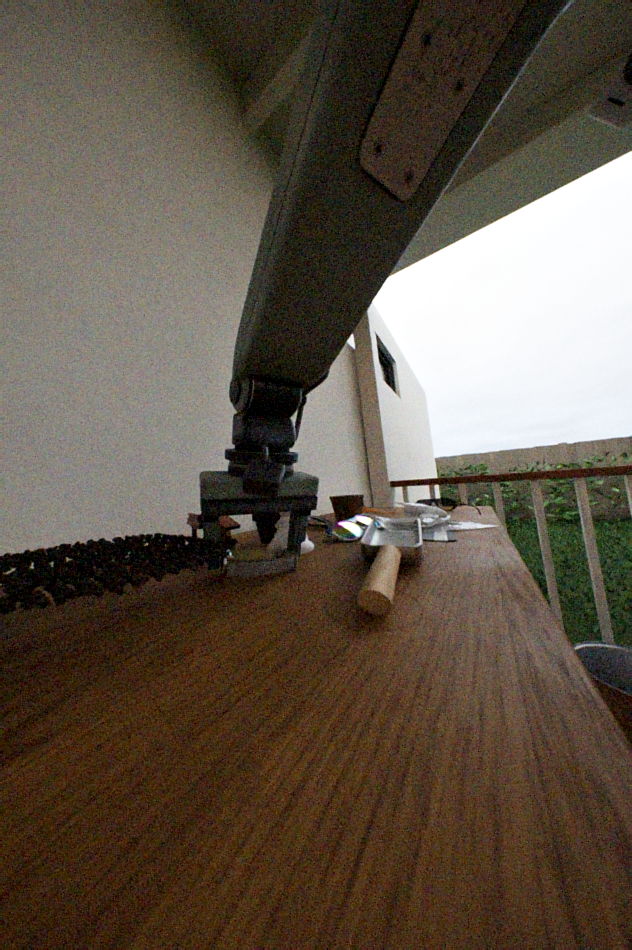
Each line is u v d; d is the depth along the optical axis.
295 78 0.680
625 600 1.469
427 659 0.117
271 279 0.132
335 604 0.177
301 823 0.062
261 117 0.747
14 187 0.323
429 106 0.091
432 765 0.073
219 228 0.617
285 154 0.111
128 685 0.111
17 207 0.323
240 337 0.177
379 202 0.113
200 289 0.547
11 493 0.289
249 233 0.712
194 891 0.052
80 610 0.191
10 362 0.301
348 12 0.075
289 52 0.647
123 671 0.120
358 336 1.268
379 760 0.075
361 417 1.282
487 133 0.880
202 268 0.558
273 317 0.147
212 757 0.078
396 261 0.137
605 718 0.084
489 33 0.081
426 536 0.380
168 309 0.479
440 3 0.074
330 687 0.103
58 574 0.143
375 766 0.073
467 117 0.096
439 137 0.099
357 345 1.271
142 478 0.405
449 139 0.100
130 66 0.476
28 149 0.339
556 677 0.102
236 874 0.054
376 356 1.272
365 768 0.073
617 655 0.770
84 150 0.395
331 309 0.152
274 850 0.057
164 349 0.462
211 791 0.069
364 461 1.239
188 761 0.078
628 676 0.751
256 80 0.714
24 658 0.135
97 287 0.386
